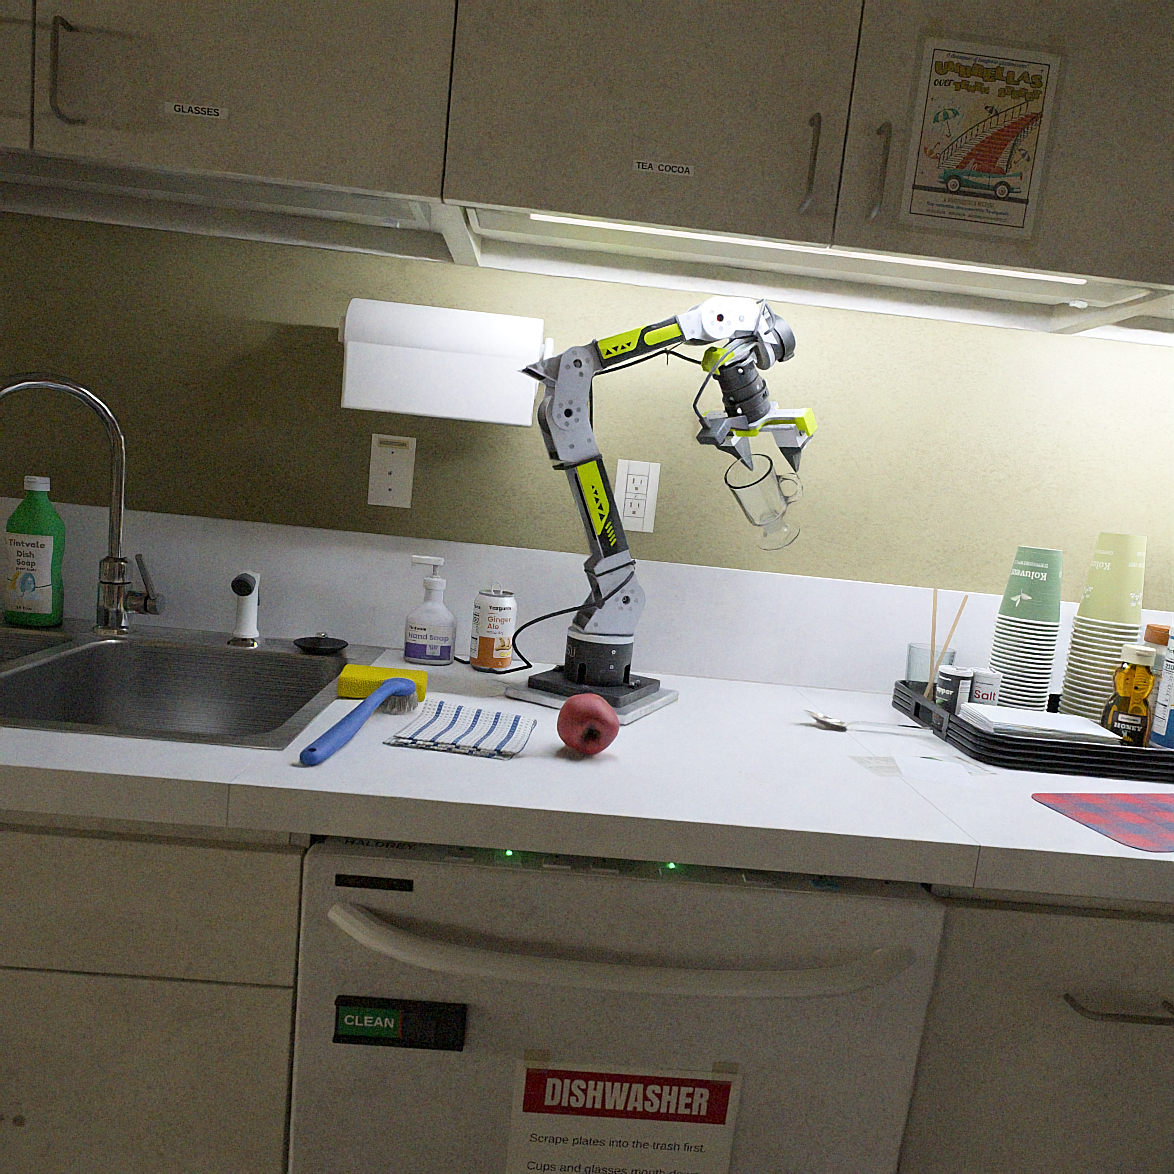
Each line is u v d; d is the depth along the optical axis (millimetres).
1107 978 813
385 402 1187
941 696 1171
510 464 1341
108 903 764
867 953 767
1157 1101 832
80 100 967
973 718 1112
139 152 977
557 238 1120
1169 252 1038
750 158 1004
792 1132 797
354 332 1171
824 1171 806
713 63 989
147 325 1292
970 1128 828
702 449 1350
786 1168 804
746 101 996
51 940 766
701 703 1201
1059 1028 818
